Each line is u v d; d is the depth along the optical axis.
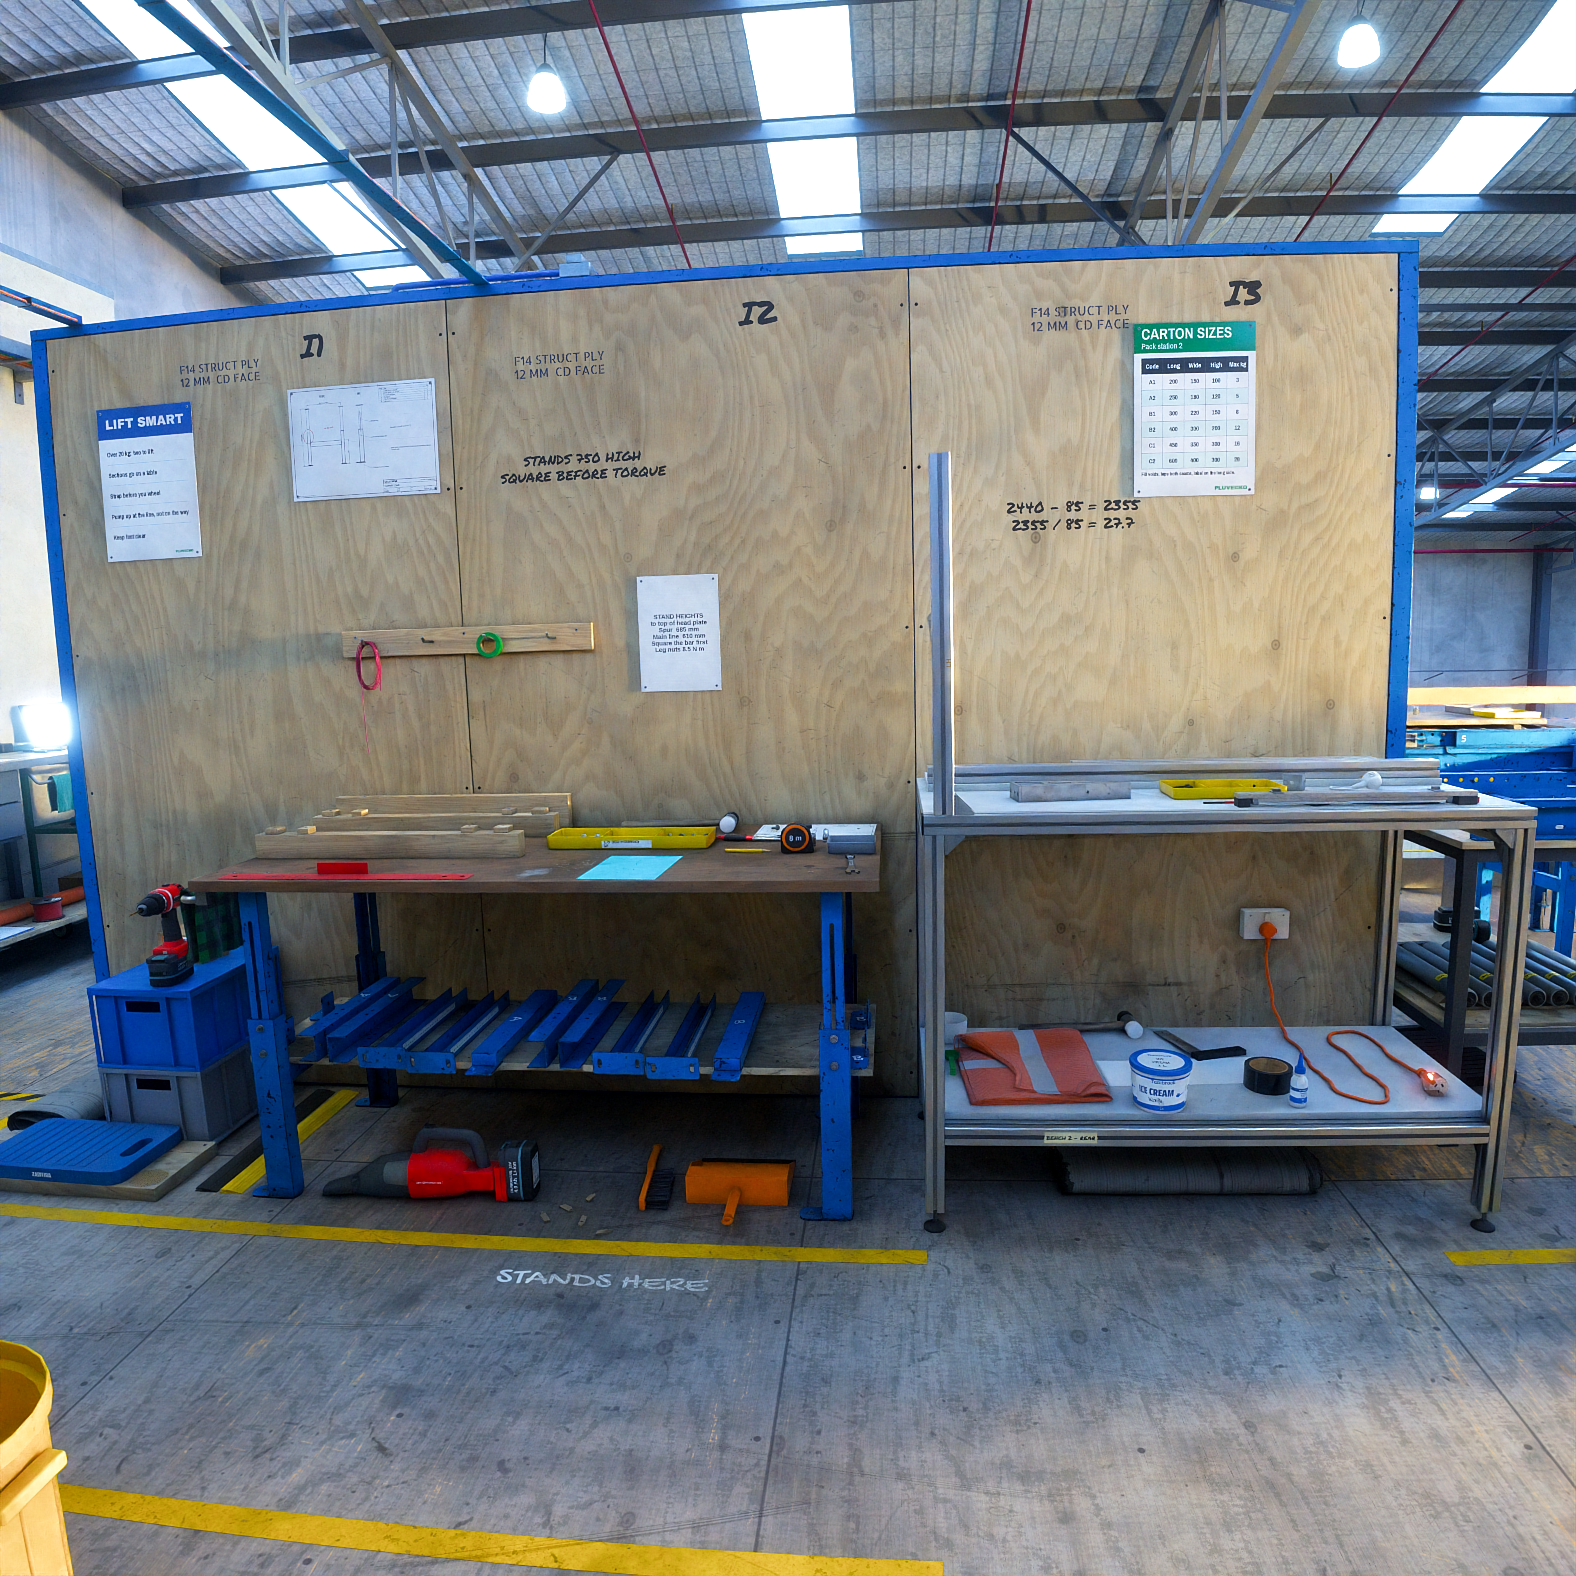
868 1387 1.730
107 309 5.153
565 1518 1.463
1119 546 2.601
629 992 2.887
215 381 2.755
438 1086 2.995
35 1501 1.099
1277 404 2.517
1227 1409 1.637
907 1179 2.426
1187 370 2.523
